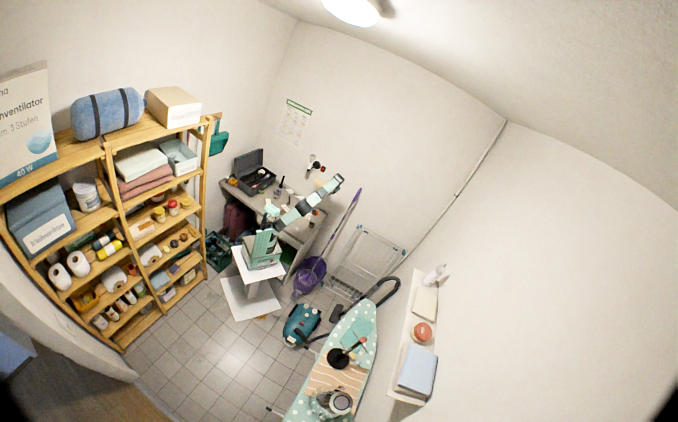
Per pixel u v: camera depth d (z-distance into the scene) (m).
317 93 1.915
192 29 0.936
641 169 0.189
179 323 1.439
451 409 0.440
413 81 1.599
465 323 0.757
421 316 0.963
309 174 2.247
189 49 1.008
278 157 2.314
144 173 0.861
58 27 0.240
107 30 0.487
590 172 0.466
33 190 0.310
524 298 0.537
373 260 2.352
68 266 0.532
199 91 1.277
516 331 0.475
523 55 0.318
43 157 0.317
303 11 1.154
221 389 1.137
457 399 0.460
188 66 1.077
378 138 1.870
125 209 0.770
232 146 1.972
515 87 0.558
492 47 0.395
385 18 0.654
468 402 0.411
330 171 2.149
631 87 0.103
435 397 0.554
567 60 0.205
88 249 0.689
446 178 1.772
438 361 0.723
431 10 0.394
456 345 0.704
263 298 2.079
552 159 0.730
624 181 0.295
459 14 0.336
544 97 0.436
